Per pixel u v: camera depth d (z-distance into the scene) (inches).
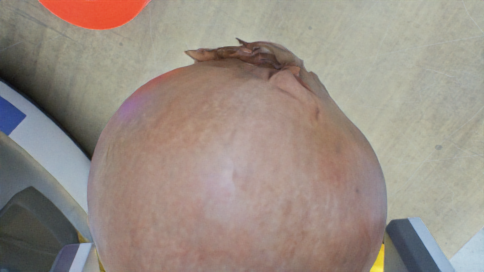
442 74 13.61
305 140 5.27
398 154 15.12
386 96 14.30
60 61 16.32
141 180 5.20
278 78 5.66
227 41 14.61
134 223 5.21
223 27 14.42
